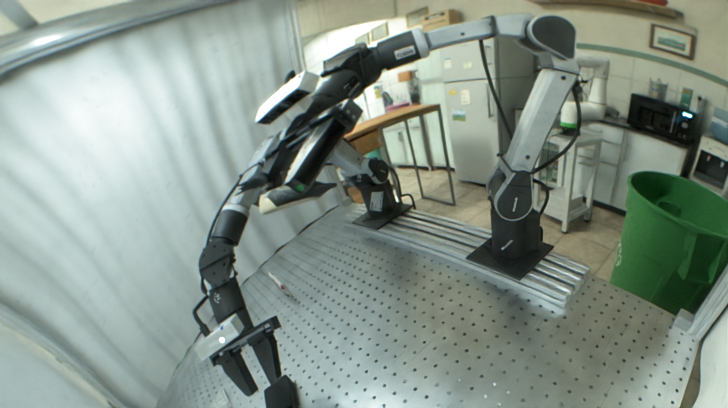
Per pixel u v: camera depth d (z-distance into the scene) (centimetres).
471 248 54.2
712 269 94.7
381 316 50.2
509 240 47.0
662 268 109.1
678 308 124.9
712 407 30.7
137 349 29.3
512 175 35.2
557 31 15.3
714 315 40.7
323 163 17.4
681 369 43.9
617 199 205.9
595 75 105.4
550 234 203.8
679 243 93.7
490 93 155.4
